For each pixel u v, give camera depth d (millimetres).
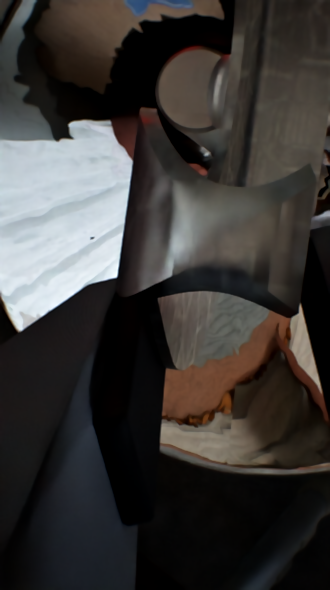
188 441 182
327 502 936
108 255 181
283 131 124
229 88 116
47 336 94
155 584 832
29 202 185
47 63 185
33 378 82
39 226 184
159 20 179
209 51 125
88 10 183
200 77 125
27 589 55
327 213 170
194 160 172
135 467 81
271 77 125
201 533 1013
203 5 177
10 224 186
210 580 1011
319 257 97
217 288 79
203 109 125
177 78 125
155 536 1022
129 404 83
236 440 180
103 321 95
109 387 86
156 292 80
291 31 124
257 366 177
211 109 123
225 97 116
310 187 78
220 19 176
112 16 182
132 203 82
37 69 185
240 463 181
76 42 183
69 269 183
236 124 117
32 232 185
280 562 859
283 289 78
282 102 124
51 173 183
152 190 80
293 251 78
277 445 179
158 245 80
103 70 181
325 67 124
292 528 886
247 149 125
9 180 186
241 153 122
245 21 115
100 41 182
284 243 78
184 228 79
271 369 177
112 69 180
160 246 79
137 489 81
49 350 89
